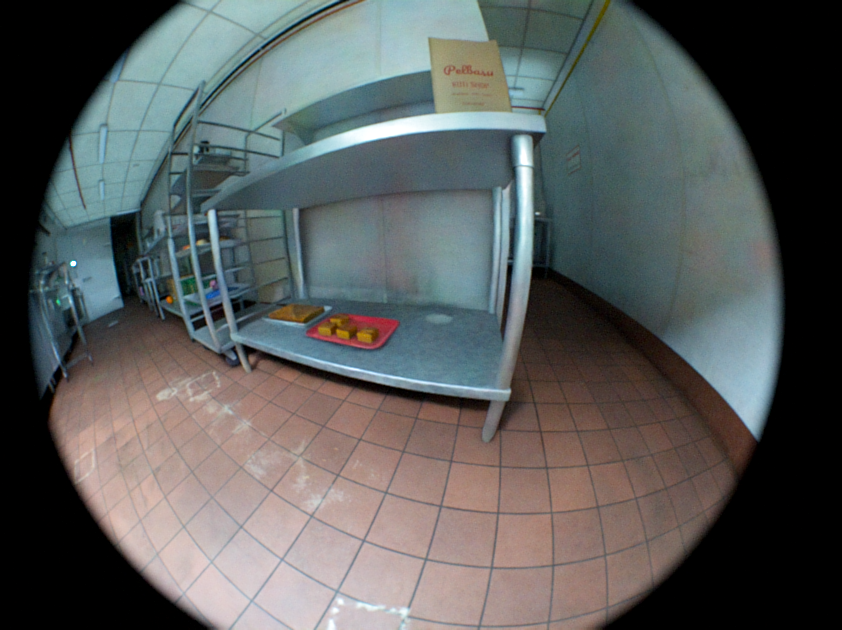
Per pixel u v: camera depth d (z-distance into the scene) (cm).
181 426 50.6
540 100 196.6
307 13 60.2
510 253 357.5
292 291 137.6
